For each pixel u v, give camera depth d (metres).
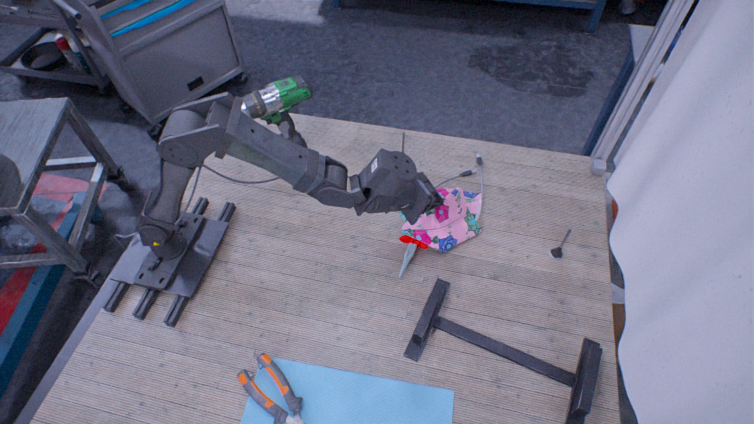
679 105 0.849
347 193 0.806
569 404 0.824
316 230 1.073
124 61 2.203
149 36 2.222
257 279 1.002
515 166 1.170
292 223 1.087
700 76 0.791
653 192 0.856
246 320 0.946
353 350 0.902
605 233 1.043
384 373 0.874
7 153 1.685
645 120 1.015
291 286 0.989
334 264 1.018
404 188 0.819
